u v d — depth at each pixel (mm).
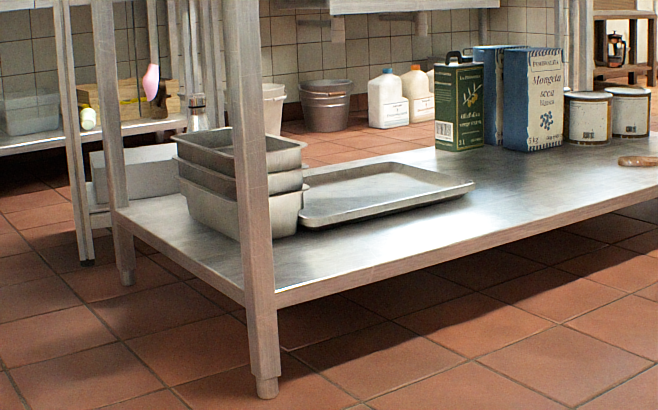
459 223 1663
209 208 1658
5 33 3314
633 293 1761
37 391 1408
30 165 3421
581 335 1564
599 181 1958
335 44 4295
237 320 1725
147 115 3261
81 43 3523
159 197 1968
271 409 1342
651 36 5112
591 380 1380
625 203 1846
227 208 1565
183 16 2352
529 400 1329
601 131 2361
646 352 1469
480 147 2381
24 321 1731
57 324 1714
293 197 1584
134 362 1527
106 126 1825
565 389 1356
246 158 1254
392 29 4488
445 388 1390
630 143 2402
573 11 4259
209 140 1785
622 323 1606
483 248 1594
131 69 3686
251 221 1282
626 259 1977
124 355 1558
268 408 1346
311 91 3800
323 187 1948
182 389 1418
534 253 2059
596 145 2369
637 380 1365
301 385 1424
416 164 2212
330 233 1632
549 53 2289
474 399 1345
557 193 1863
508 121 2341
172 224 1735
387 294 1833
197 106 1801
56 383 1440
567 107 2392
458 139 2320
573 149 2338
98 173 2105
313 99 3812
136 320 1730
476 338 1582
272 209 1563
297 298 1362
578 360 1460
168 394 1400
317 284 1380
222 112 2110
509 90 2315
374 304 1779
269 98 3569
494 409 1308
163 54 3762
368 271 1438
